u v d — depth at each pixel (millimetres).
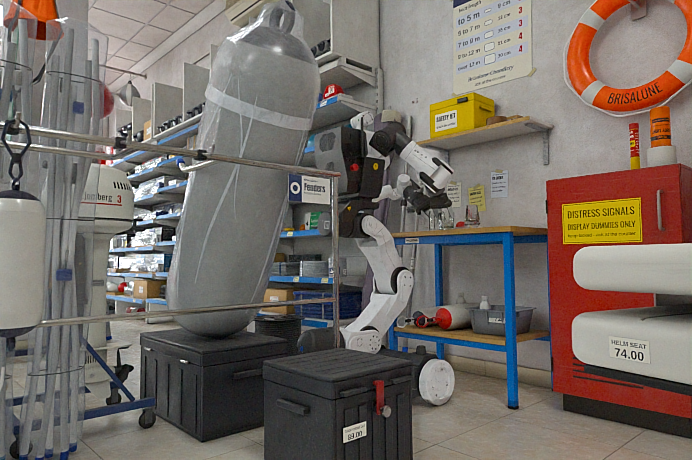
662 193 1866
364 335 2220
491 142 2832
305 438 1456
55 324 1310
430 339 2520
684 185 1861
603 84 2304
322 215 2241
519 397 2361
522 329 2417
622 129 2328
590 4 2455
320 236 3816
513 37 2749
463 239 2398
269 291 3736
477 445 1760
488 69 2858
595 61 2428
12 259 1152
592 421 2013
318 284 3857
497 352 2763
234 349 1909
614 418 2010
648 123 2249
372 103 3482
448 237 2462
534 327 2610
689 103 2138
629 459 1638
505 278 2218
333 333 1967
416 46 3265
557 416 2077
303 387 1465
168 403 2041
